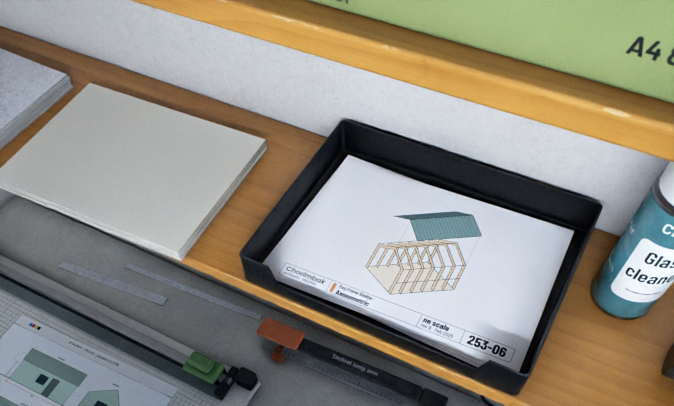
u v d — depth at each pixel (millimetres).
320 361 1168
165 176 724
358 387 1136
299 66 698
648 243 517
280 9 354
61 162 746
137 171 731
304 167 677
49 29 878
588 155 603
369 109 697
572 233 657
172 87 832
